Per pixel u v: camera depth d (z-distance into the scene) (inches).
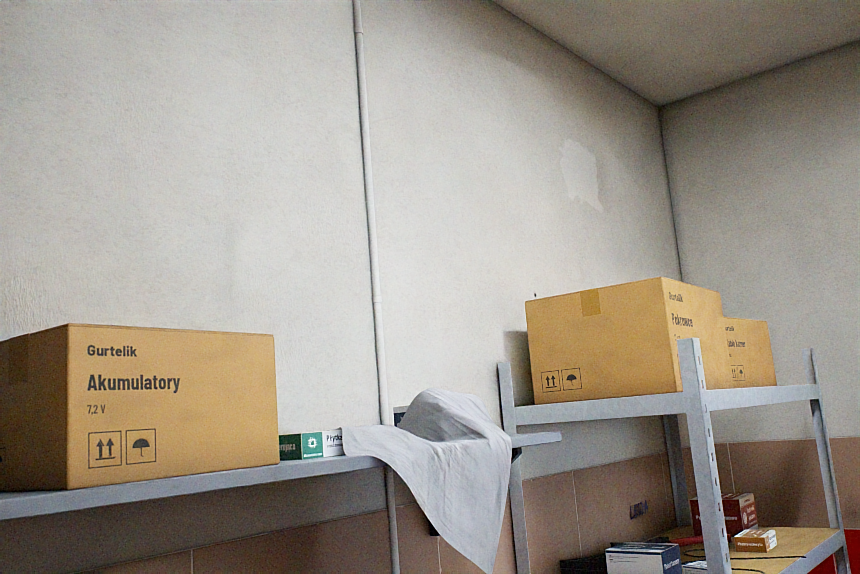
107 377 34.35
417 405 57.03
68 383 32.92
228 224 53.68
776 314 109.05
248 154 56.15
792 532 90.07
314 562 54.26
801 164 108.58
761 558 76.90
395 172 68.93
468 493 50.61
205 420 38.14
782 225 109.52
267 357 42.05
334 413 58.33
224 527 49.35
